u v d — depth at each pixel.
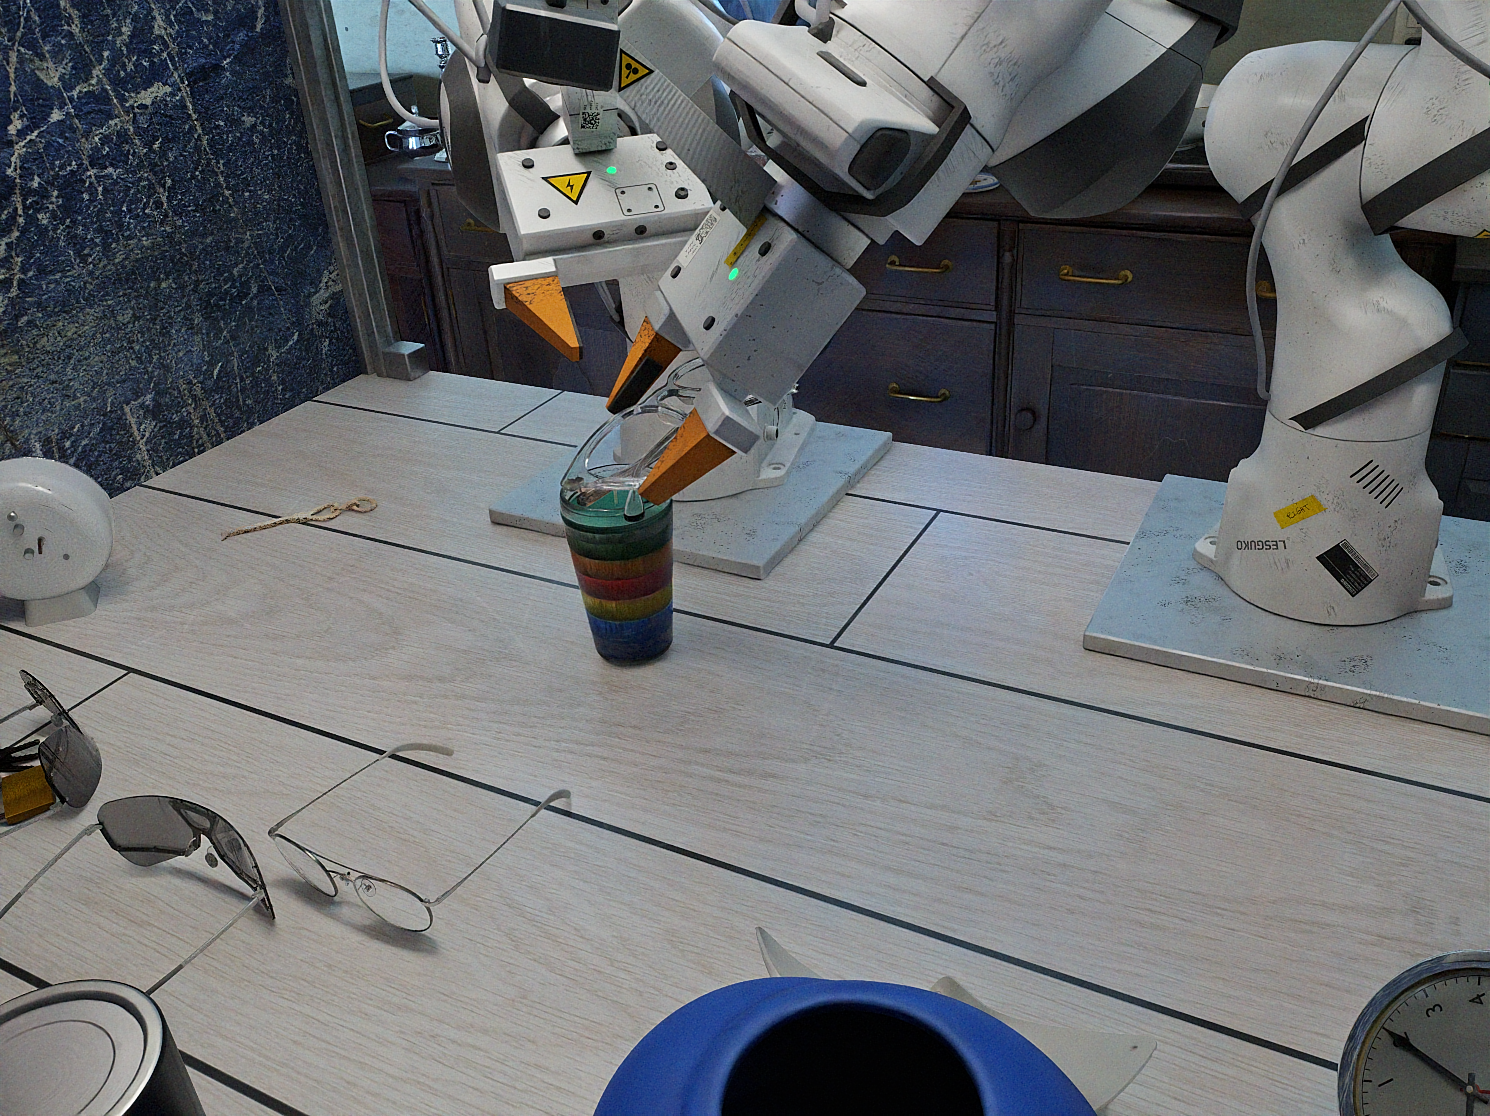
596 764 0.853
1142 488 1.161
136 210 1.242
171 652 1.011
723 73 0.440
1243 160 0.844
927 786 0.813
